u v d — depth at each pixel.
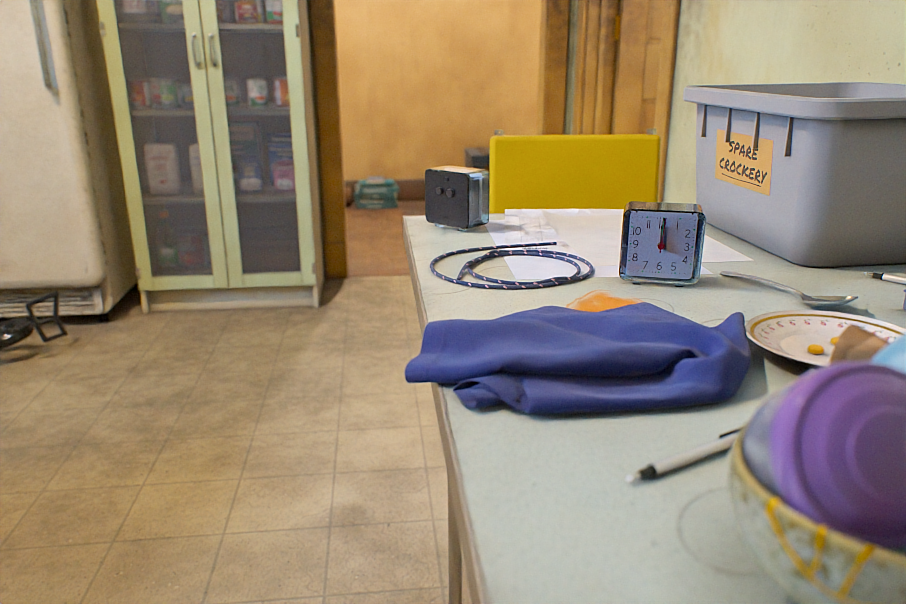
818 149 0.898
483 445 0.530
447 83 5.227
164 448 2.075
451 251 1.040
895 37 1.346
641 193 1.696
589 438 0.539
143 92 2.927
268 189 3.012
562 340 0.640
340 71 5.134
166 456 2.034
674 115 2.310
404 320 3.042
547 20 3.353
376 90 5.195
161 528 1.731
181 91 2.870
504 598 0.383
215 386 2.453
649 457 0.514
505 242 1.083
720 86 1.196
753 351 0.693
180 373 2.554
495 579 0.397
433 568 1.590
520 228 1.167
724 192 1.118
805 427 0.328
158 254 3.135
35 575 1.584
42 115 2.673
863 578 0.311
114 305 3.236
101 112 2.944
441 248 1.056
